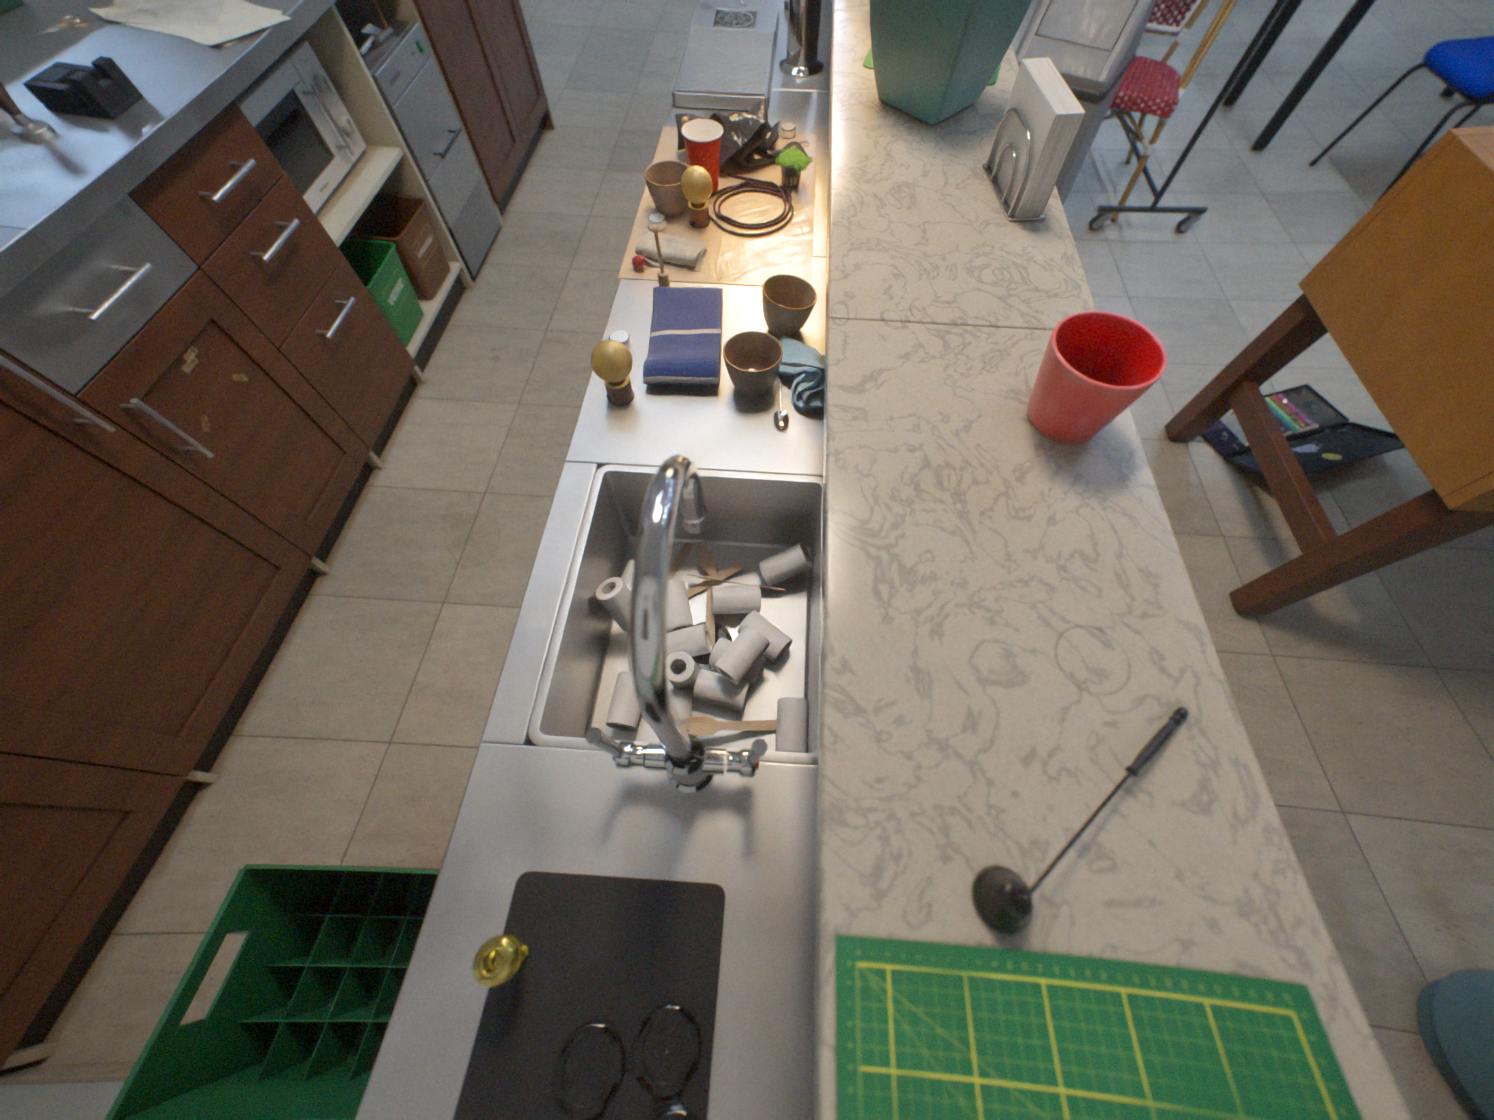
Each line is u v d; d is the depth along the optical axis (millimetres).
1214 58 3580
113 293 1147
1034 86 762
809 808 618
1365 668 1659
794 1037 523
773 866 590
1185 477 1992
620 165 2942
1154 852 424
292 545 1591
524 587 1738
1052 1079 360
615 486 875
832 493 581
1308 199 2840
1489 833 1461
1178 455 2041
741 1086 507
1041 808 437
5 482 1055
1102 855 422
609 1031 519
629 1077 506
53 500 1114
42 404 1088
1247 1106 359
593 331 2315
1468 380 1236
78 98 1214
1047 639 506
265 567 1524
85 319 1141
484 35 2417
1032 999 378
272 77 1626
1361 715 1592
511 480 1937
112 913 1309
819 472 845
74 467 1139
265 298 1480
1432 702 1616
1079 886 412
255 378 1470
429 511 1869
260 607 1509
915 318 718
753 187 1220
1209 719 474
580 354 2247
